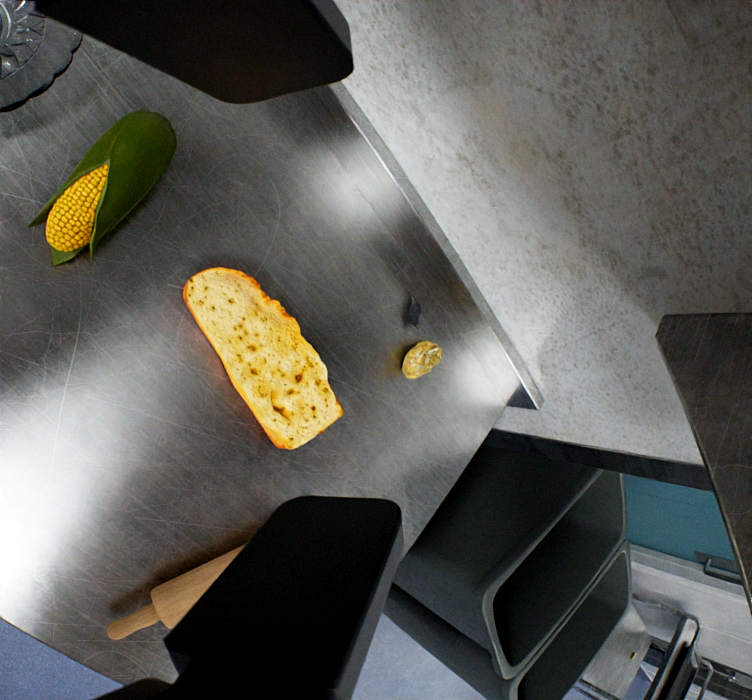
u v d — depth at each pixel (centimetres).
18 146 29.3
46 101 30.2
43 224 31.2
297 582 5.5
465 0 27.4
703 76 21.8
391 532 6.5
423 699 183.1
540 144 33.3
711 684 256.8
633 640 202.2
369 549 6.1
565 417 60.6
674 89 23.6
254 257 42.3
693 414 28.4
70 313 33.0
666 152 27.0
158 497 37.7
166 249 37.4
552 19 25.0
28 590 30.7
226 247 40.7
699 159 25.8
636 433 52.6
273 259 43.5
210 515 40.6
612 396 50.7
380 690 167.8
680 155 26.5
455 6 28.2
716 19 19.0
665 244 32.4
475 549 81.7
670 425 47.3
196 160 38.4
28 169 30.0
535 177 36.0
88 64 31.7
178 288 38.3
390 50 34.5
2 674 90.1
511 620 87.9
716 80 21.5
